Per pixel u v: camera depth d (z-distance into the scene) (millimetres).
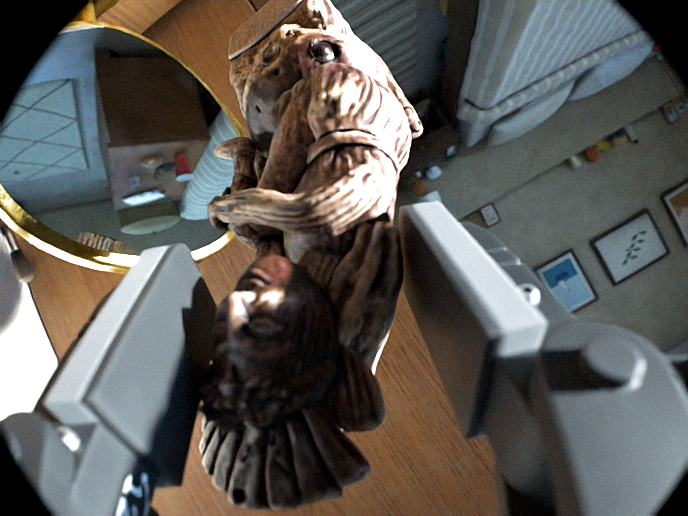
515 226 2662
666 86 2238
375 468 281
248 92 84
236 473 52
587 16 1193
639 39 1588
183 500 323
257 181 89
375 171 61
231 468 54
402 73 2003
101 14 248
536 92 1738
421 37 1742
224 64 291
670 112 2296
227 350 53
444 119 2273
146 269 52
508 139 2301
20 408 282
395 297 66
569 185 2563
